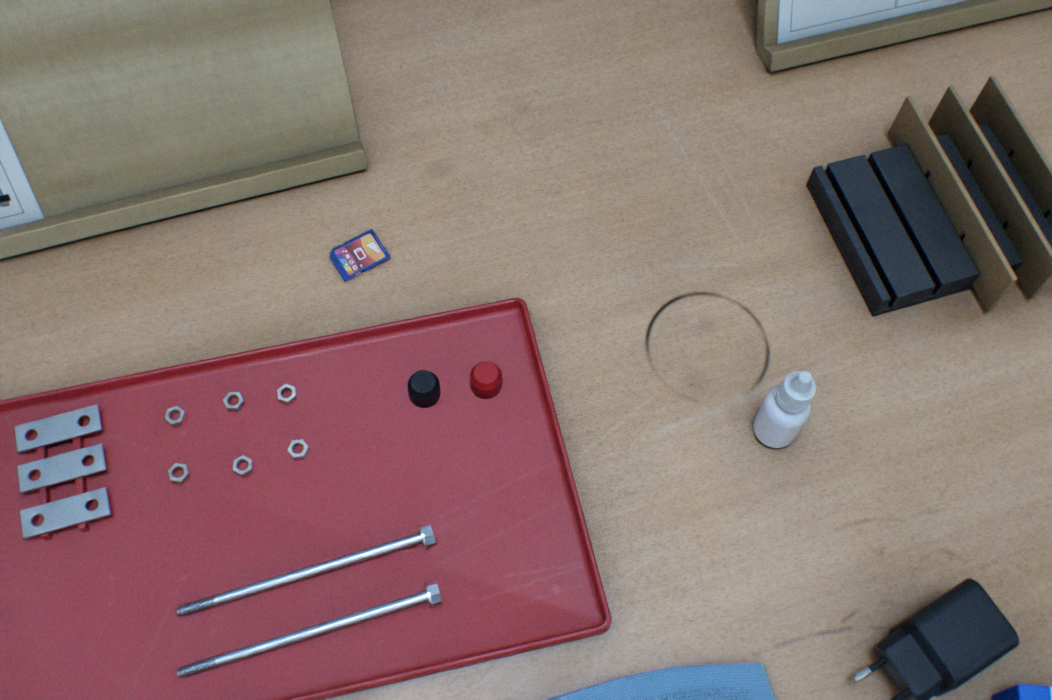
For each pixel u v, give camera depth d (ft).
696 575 1.950
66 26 1.989
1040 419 2.095
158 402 2.063
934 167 2.221
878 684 1.872
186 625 1.883
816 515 2.003
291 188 2.291
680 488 2.020
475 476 2.012
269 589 1.913
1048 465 2.054
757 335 2.162
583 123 2.380
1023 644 1.906
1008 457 2.060
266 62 2.138
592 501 2.006
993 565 1.968
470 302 2.181
